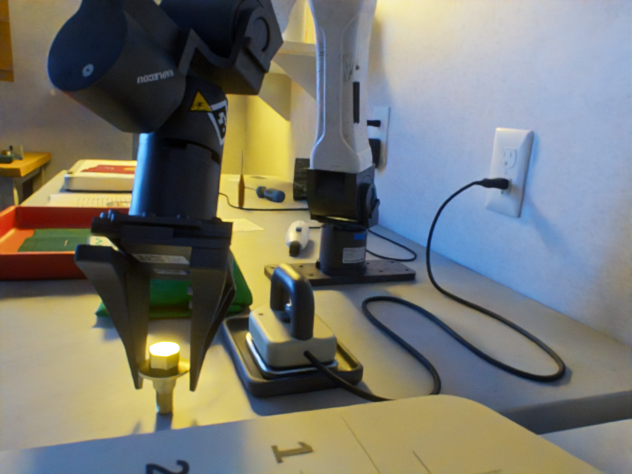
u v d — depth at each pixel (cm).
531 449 22.4
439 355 46.7
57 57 28.7
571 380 43.6
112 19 27.8
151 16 29.6
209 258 28.8
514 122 67.9
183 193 32.1
